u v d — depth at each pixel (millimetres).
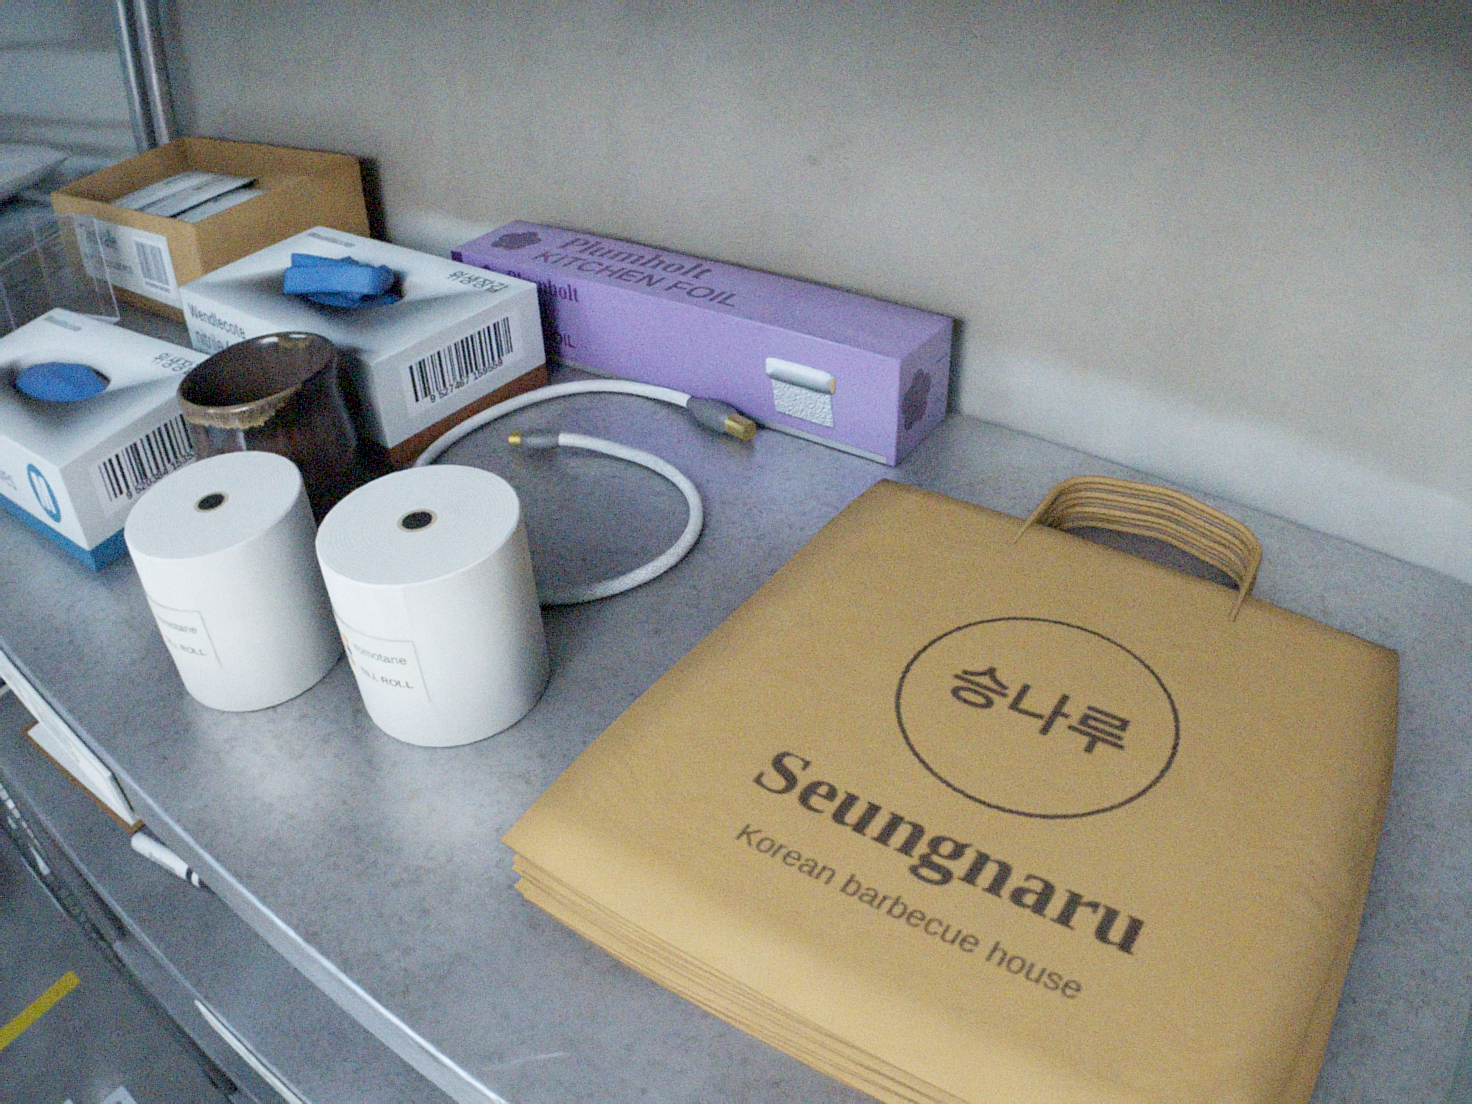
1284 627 433
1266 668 413
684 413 631
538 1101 304
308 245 701
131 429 511
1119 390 583
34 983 1679
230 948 761
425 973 339
